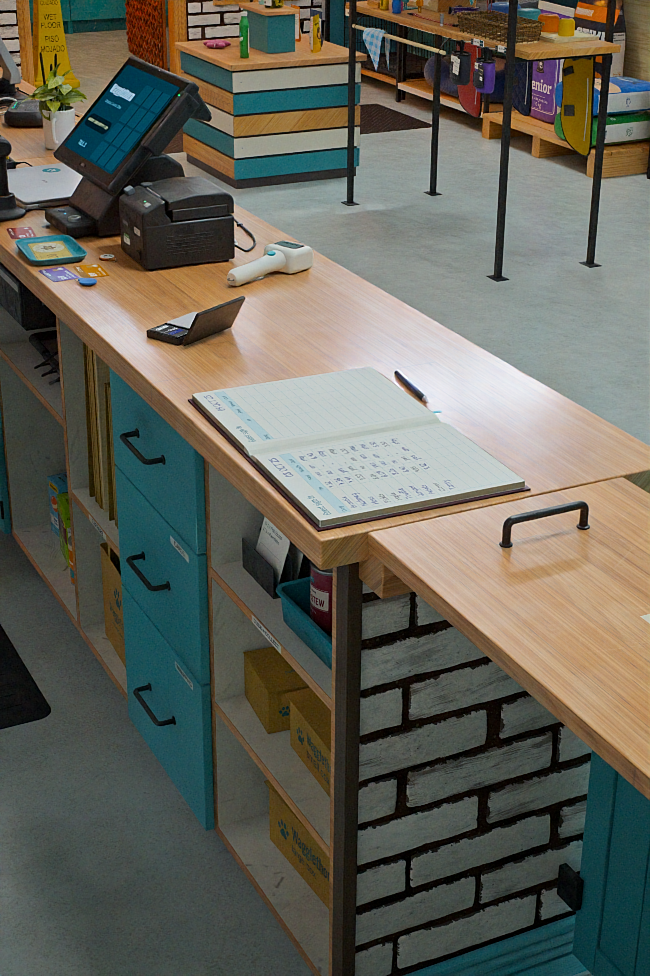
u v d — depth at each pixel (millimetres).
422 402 2417
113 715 3292
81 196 3339
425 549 1959
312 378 2473
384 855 2297
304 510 2048
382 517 2036
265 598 2464
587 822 2408
